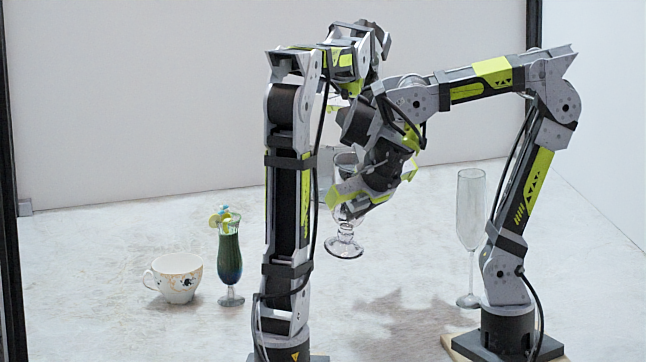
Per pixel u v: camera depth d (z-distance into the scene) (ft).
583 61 10.172
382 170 7.766
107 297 9.048
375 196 7.852
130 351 8.347
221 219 8.801
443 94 7.569
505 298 7.891
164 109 10.513
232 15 10.451
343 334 8.463
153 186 10.640
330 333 8.481
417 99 7.577
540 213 10.108
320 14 10.598
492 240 7.858
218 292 9.066
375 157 7.763
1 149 6.833
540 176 7.715
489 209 10.211
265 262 7.679
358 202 7.929
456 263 9.358
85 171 10.495
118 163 10.536
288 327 7.612
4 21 10.091
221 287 9.134
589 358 8.072
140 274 9.363
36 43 10.181
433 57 10.880
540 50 7.736
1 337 13.660
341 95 8.348
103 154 10.494
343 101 8.760
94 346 8.420
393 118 7.590
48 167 10.425
